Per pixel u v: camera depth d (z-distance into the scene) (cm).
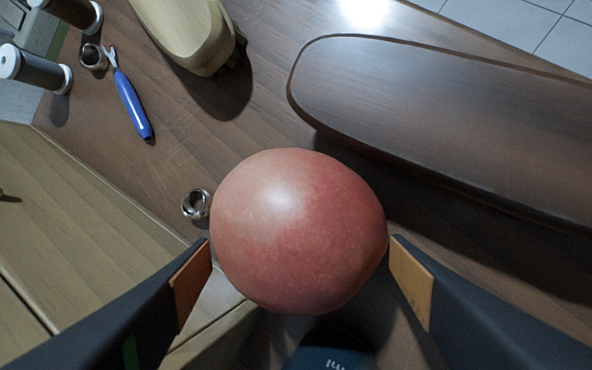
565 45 79.8
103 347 6.1
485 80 10.6
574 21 79.2
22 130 25.3
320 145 17.6
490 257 14.3
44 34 92.0
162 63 22.2
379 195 16.3
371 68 12.1
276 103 18.7
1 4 92.0
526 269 13.8
